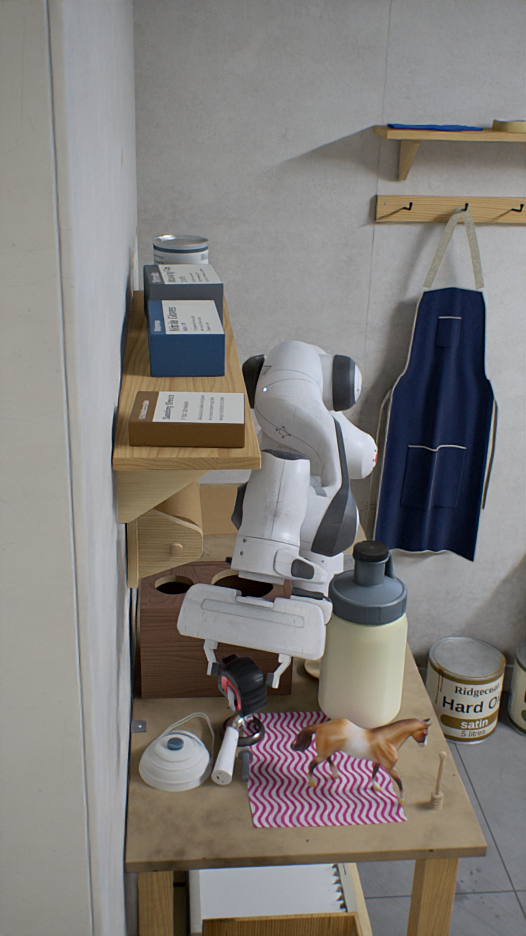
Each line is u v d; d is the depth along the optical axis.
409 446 2.765
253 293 2.599
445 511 2.863
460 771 2.815
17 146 0.598
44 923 0.847
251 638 1.342
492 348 2.717
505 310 2.677
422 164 2.506
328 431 1.561
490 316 2.681
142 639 1.809
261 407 1.602
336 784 1.664
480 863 2.504
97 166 1.054
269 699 1.872
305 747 1.657
